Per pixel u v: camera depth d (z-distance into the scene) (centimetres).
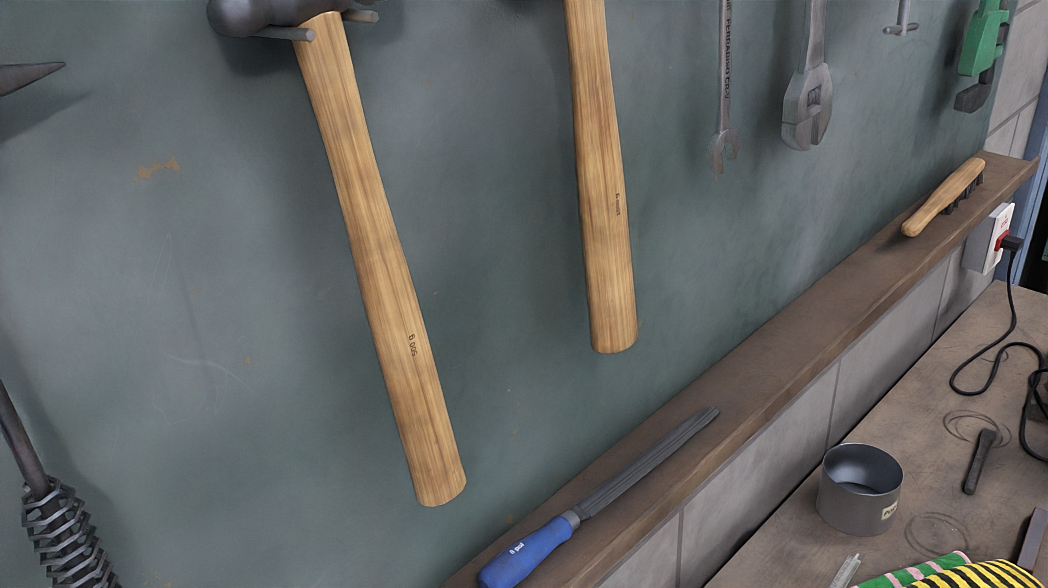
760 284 100.1
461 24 55.8
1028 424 137.1
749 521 128.7
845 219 111.9
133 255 45.2
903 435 136.3
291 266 52.5
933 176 130.8
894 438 135.9
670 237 82.6
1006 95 150.4
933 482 127.7
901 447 134.1
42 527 46.5
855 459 125.6
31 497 41.8
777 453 127.8
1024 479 127.4
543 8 60.6
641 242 79.3
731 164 86.4
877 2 97.9
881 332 144.0
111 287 44.9
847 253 116.2
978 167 129.2
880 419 139.7
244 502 55.9
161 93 43.5
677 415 91.2
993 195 129.1
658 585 112.6
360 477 62.9
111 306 45.2
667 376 91.3
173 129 44.5
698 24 74.5
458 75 57.0
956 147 134.0
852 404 145.5
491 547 77.5
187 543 53.8
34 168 40.4
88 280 43.9
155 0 41.8
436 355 64.5
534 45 61.2
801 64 82.9
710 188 85.0
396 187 56.4
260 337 52.6
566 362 77.0
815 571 115.4
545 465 80.1
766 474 127.4
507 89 60.7
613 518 79.7
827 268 112.9
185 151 45.4
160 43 42.6
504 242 65.8
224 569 56.6
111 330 45.7
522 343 71.5
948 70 120.7
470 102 58.6
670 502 80.8
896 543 118.6
